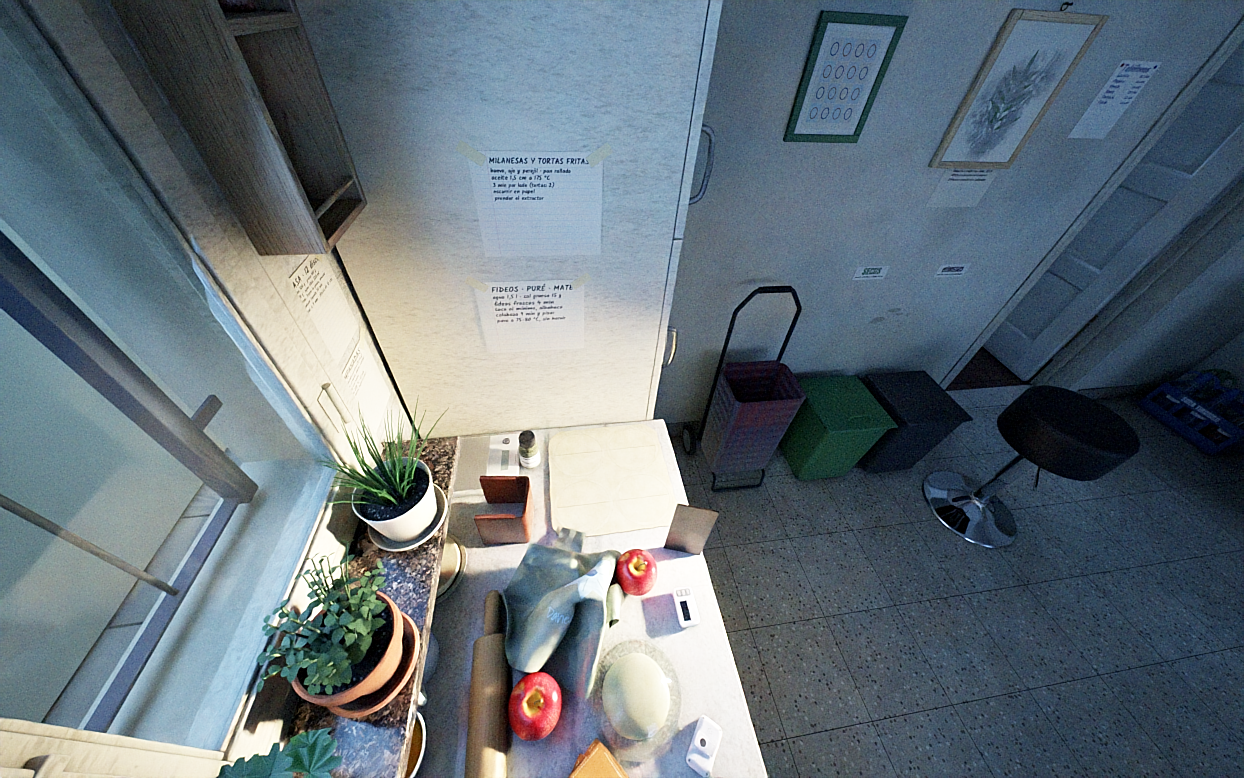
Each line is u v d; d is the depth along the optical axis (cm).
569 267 74.0
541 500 87.9
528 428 102.6
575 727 61.1
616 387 97.1
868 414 171.0
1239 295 205.1
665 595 75.2
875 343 190.0
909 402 182.2
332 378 62.4
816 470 192.1
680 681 65.9
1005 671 144.6
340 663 41.3
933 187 140.3
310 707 50.5
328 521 57.8
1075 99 126.9
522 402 95.9
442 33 50.1
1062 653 149.6
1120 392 251.1
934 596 162.0
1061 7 108.8
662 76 56.3
